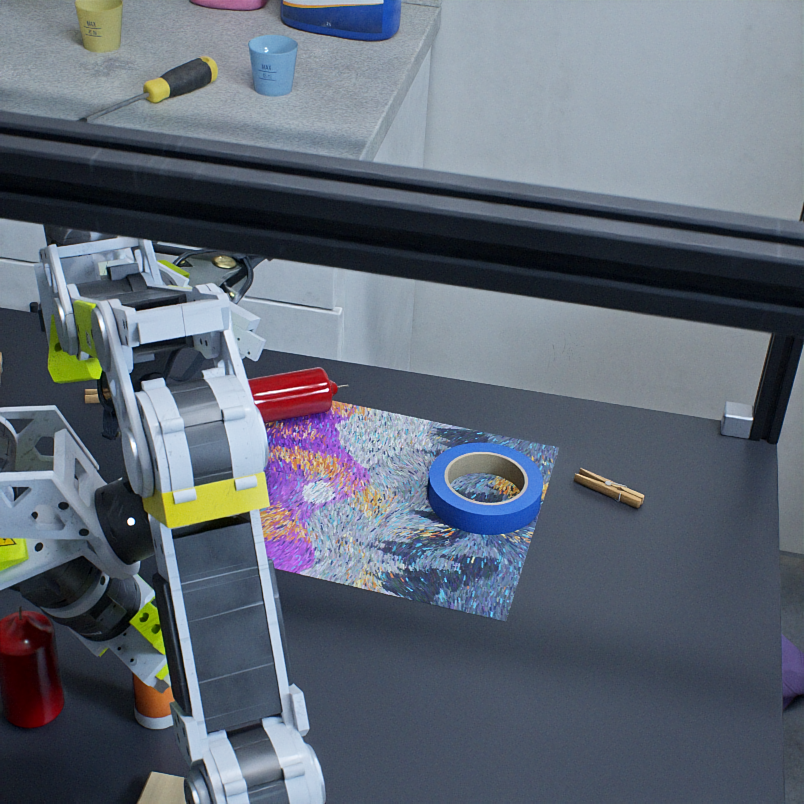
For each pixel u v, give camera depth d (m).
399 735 1.178
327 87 1.818
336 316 1.750
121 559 0.967
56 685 1.155
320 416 1.521
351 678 1.225
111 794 1.115
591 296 0.497
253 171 0.504
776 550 1.387
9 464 0.930
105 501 0.962
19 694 1.137
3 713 1.174
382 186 0.509
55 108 1.729
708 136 2.105
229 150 0.516
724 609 1.317
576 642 1.274
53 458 0.987
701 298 0.489
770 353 1.462
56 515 0.964
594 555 1.368
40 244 1.780
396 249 0.503
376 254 0.504
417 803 1.124
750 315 0.489
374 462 1.463
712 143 2.110
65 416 1.498
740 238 0.494
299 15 1.947
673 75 2.063
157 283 1.090
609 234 0.483
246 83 1.815
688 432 1.533
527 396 1.570
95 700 1.191
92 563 0.997
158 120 1.717
